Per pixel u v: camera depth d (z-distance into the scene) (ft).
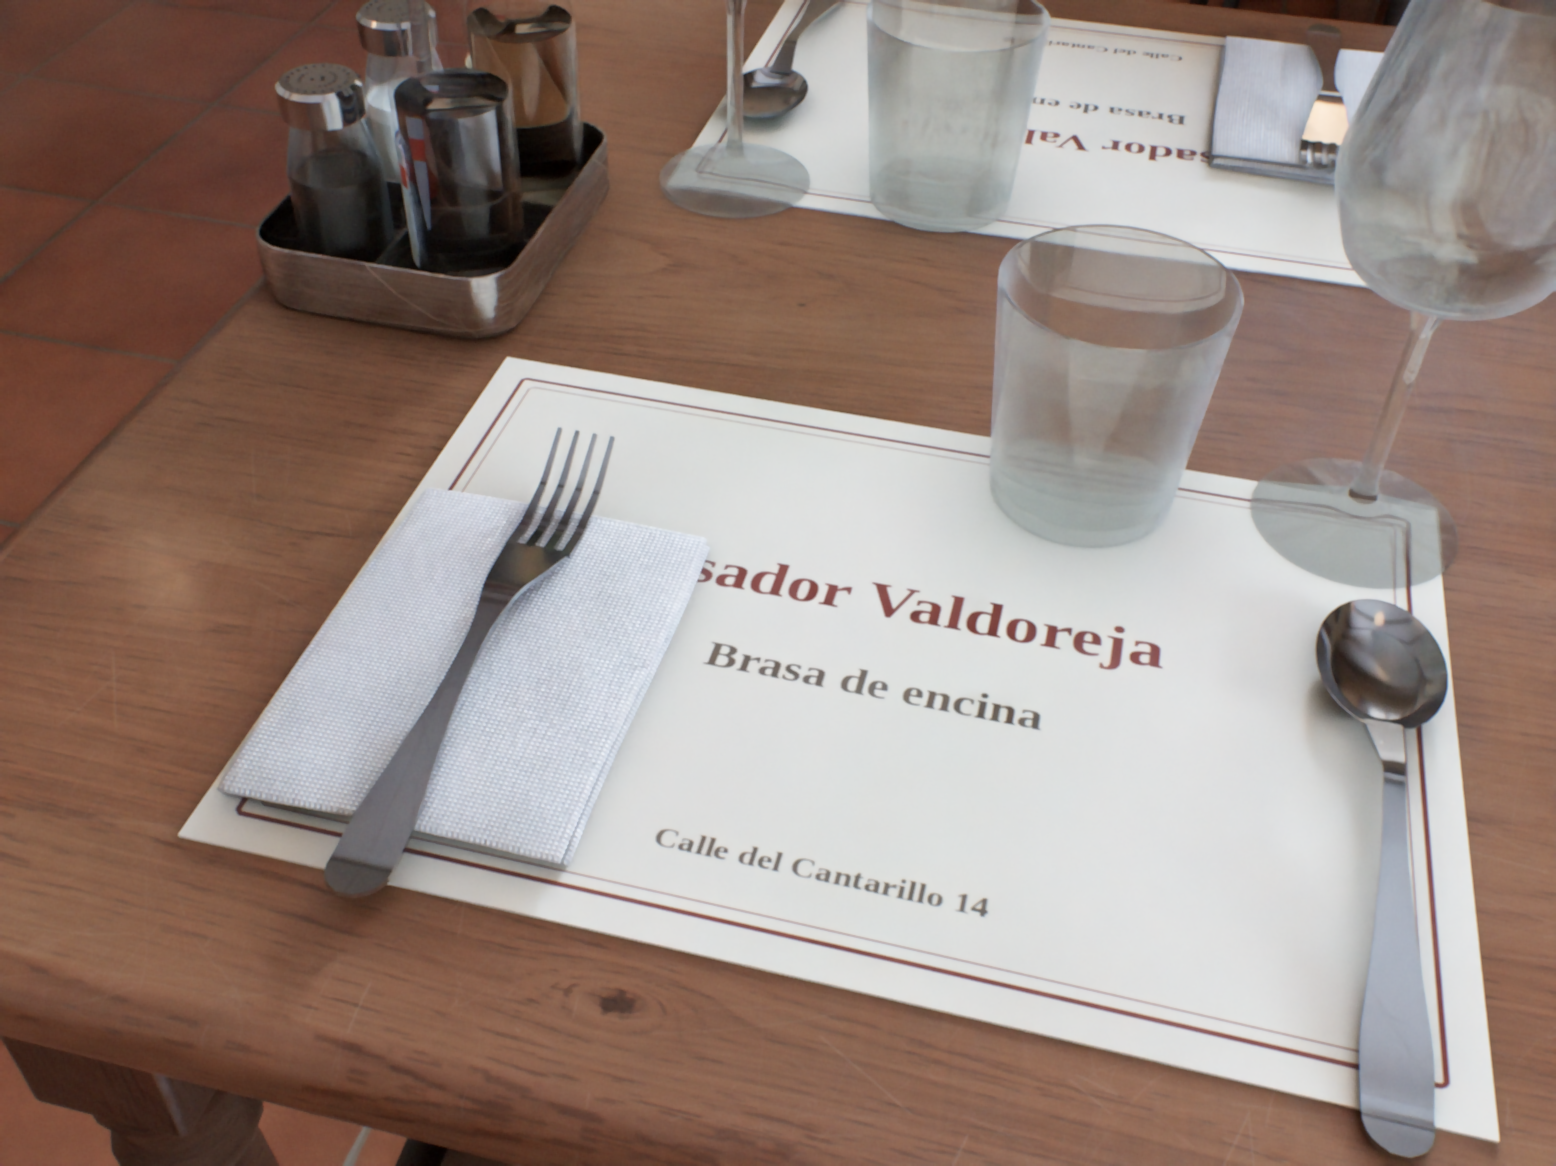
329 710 1.587
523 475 1.921
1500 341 2.199
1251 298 2.272
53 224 7.165
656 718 1.624
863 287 2.272
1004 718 1.635
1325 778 1.583
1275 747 1.613
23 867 1.471
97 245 7.039
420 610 1.704
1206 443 2.007
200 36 8.724
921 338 2.175
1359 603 1.741
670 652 1.697
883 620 1.742
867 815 1.533
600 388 2.063
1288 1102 1.319
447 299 2.094
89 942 1.411
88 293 6.742
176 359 6.390
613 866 1.481
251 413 2.009
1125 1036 1.357
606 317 2.197
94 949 1.405
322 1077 1.339
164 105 8.085
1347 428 2.038
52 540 1.817
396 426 1.996
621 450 1.963
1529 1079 1.341
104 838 1.498
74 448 5.936
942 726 1.624
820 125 2.649
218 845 1.493
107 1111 1.839
